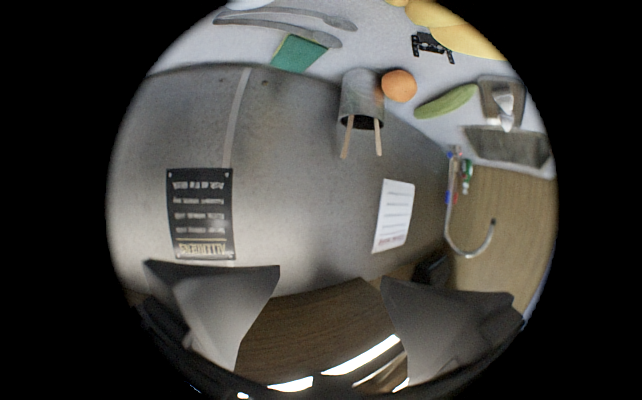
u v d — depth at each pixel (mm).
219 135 191
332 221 331
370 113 206
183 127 151
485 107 155
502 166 414
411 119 363
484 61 64
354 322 248
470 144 373
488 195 511
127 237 100
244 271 61
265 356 146
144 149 111
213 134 185
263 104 214
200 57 103
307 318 249
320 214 313
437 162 538
